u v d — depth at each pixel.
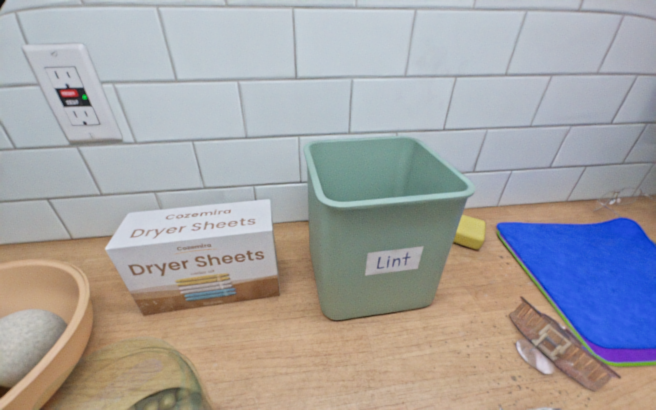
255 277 0.349
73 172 0.404
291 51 0.359
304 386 0.285
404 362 0.306
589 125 0.482
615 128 0.493
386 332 0.335
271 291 0.368
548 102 0.448
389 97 0.409
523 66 0.411
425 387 0.286
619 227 0.489
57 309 0.331
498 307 0.365
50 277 0.329
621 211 0.550
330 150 0.376
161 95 0.366
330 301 0.325
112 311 0.354
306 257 0.437
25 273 0.326
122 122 0.377
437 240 0.295
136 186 0.430
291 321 0.346
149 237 0.301
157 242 0.295
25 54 0.317
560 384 0.290
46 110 0.356
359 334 0.333
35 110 0.354
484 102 0.433
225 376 0.292
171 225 0.319
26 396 0.222
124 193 0.433
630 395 0.281
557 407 0.273
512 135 0.472
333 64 0.374
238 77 0.367
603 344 0.320
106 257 0.432
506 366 0.304
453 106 0.430
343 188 0.413
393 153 0.395
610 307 0.362
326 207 0.257
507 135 0.471
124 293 0.377
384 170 0.408
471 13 0.363
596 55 0.416
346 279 0.304
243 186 0.456
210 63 0.353
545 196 0.560
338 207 0.246
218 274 0.335
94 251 0.443
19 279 0.327
